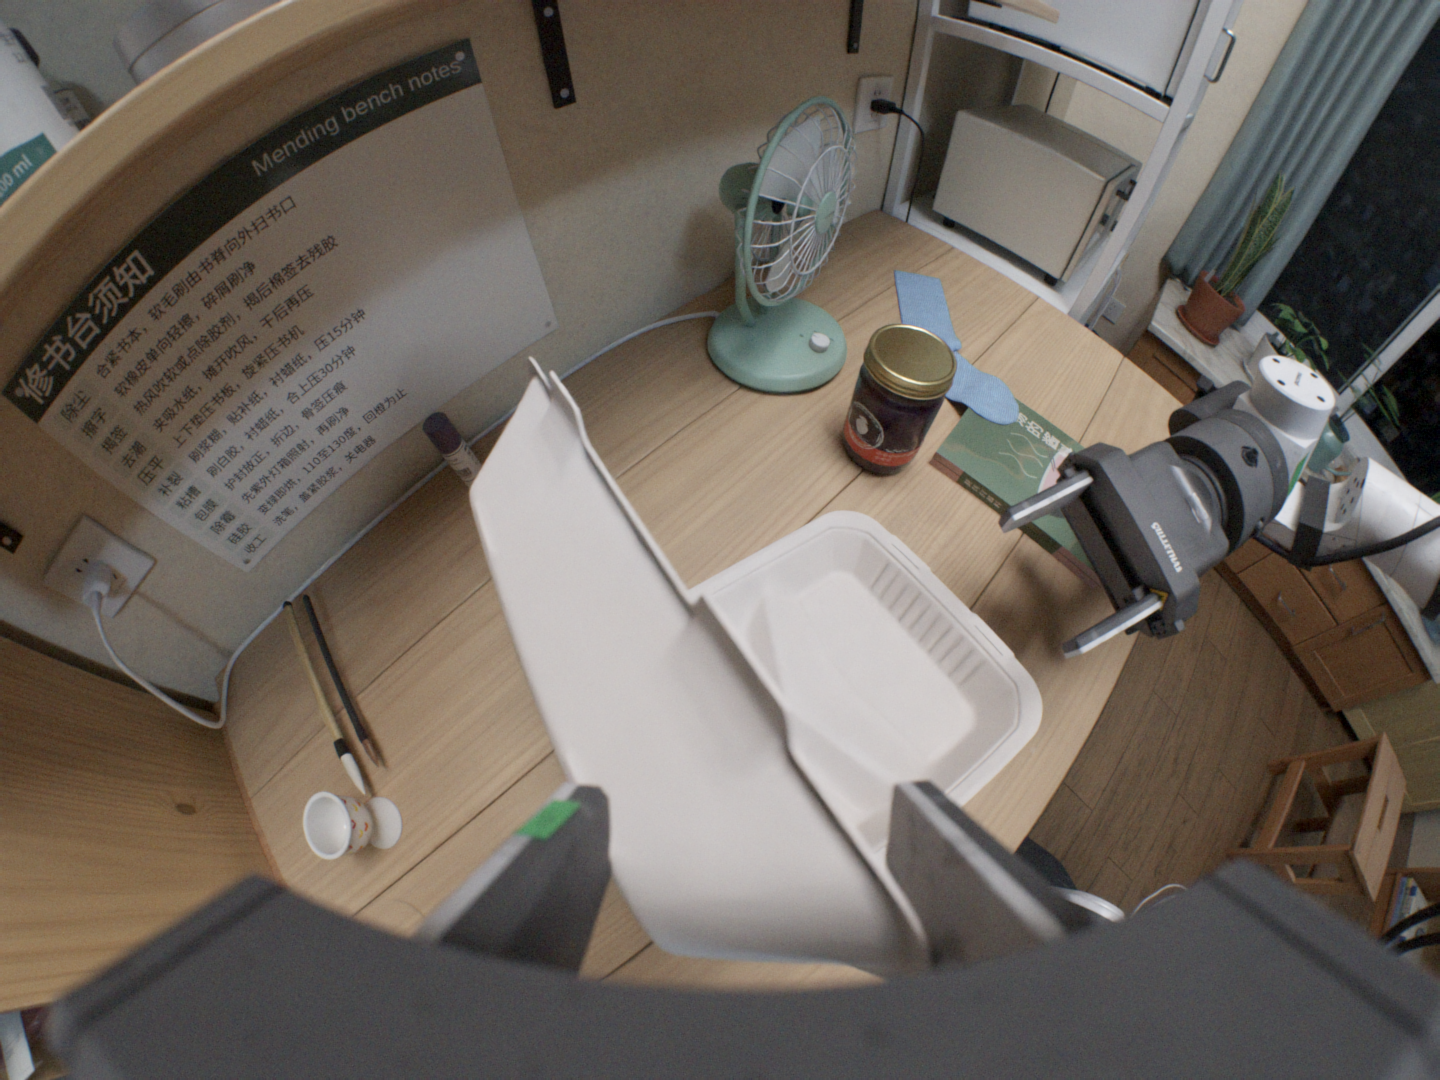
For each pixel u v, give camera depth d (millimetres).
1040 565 397
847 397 493
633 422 487
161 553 267
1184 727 933
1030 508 237
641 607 98
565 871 58
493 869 51
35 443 128
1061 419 476
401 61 191
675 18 282
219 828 280
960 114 510
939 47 476
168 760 268
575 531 117
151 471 227
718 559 414
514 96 267
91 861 124
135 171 72
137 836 181
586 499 119
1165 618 196
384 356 349
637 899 76
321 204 226
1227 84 455
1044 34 321
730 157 452
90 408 160
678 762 83
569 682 102
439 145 257
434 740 350
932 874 60
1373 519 127
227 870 254
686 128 389
